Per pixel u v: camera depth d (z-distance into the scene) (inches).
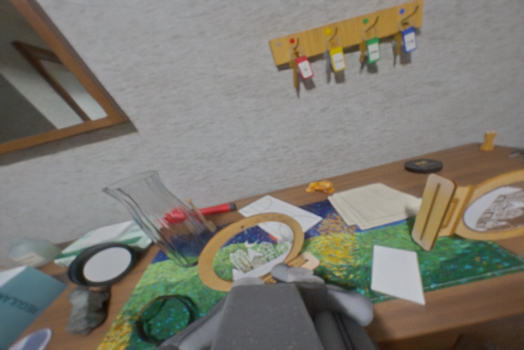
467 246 8.58
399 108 16.36
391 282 7.79
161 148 16.09
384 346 6.45
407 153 18.92
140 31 11.96
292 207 15.19
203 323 2.17
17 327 10.03
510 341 9.60
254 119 15.60
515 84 16.28
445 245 8.89
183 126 15.31
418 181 14.45
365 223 11.38
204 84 13.88
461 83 15.76
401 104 16.19
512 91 16.59
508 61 15.21
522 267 7.26
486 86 16.12
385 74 14.79
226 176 18.20
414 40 13.02
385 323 6.68
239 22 12.22
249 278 3.42
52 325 10.11
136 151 16.01
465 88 16.02
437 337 6.52
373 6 12.48
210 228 14.54
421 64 14.67
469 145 18.03
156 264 12.71
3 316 9.75
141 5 11.34
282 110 15.44
